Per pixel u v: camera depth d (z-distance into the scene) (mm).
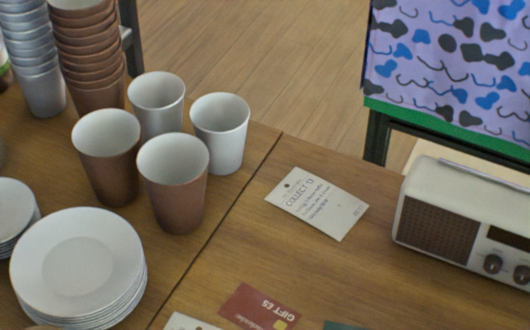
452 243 872
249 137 1067
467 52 1105
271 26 2831
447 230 862
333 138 2398
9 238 873
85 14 888
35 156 1036
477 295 876
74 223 888
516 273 836
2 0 933
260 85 2581
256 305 865
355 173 1019
